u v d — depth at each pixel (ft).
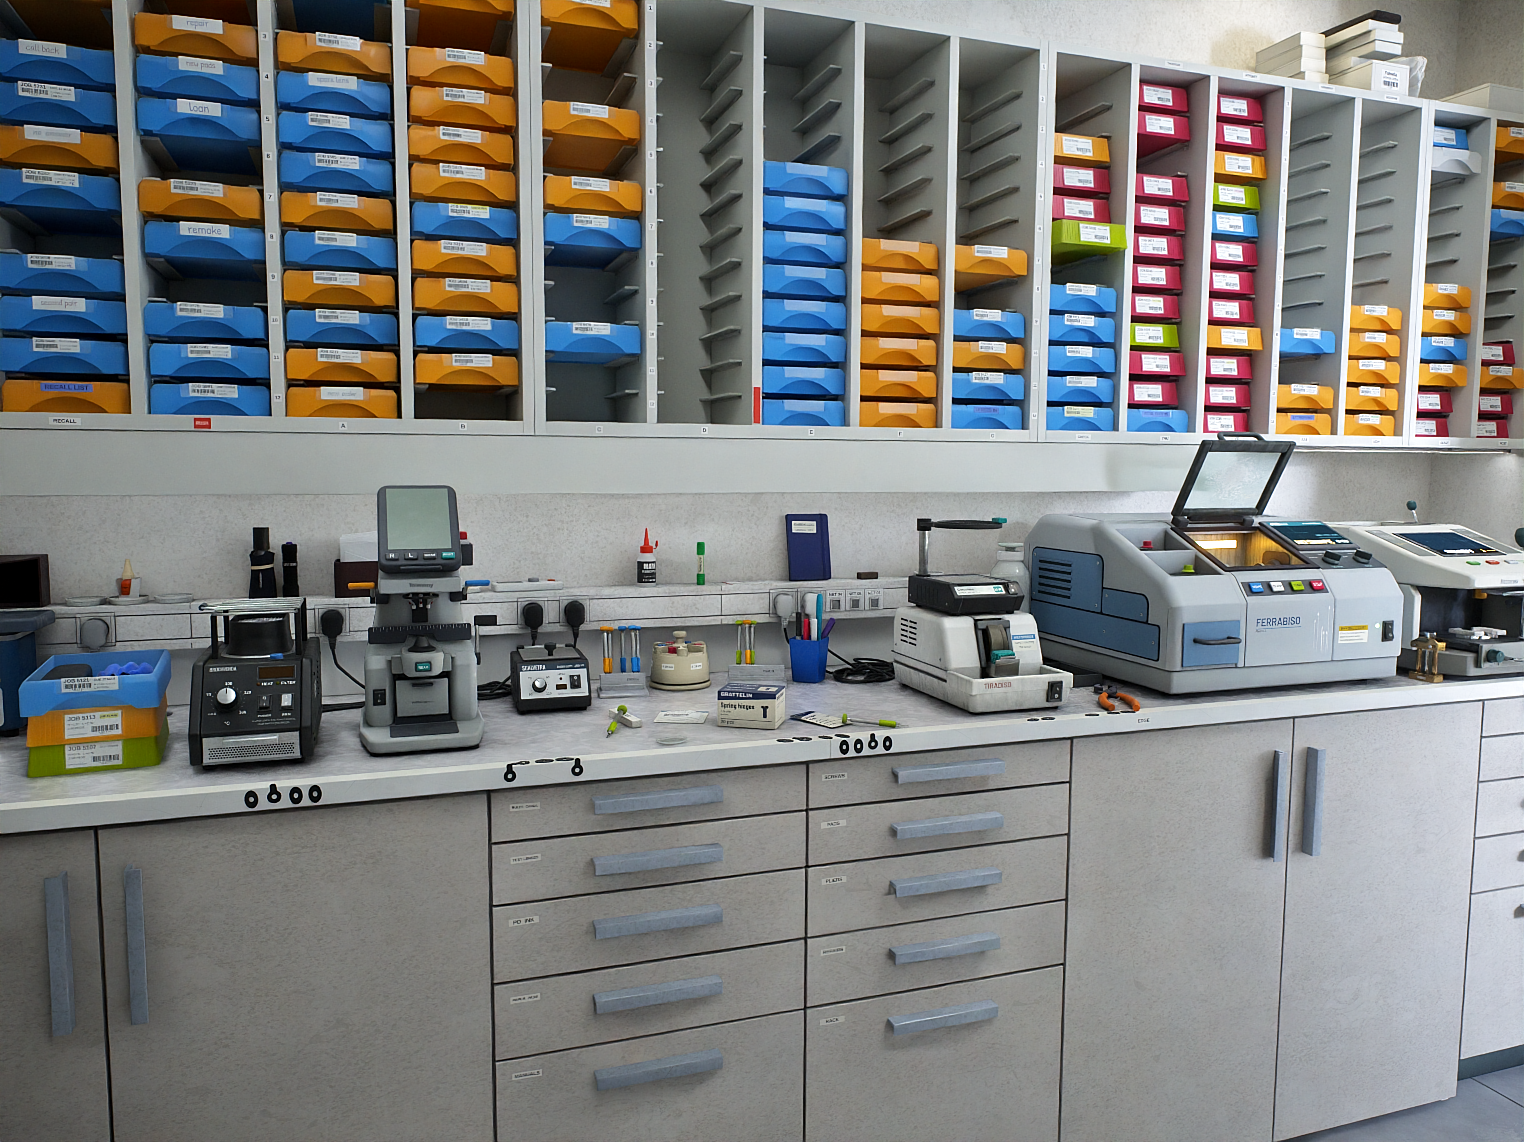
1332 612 7.008
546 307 6.905
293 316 5.695
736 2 6.278
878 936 5.982
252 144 5.710
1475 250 8.414
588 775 5.293
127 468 5.479
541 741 5.634
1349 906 7.131
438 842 5.149
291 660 5.274
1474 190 8.409
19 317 5.295
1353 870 7.114
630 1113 5.592
